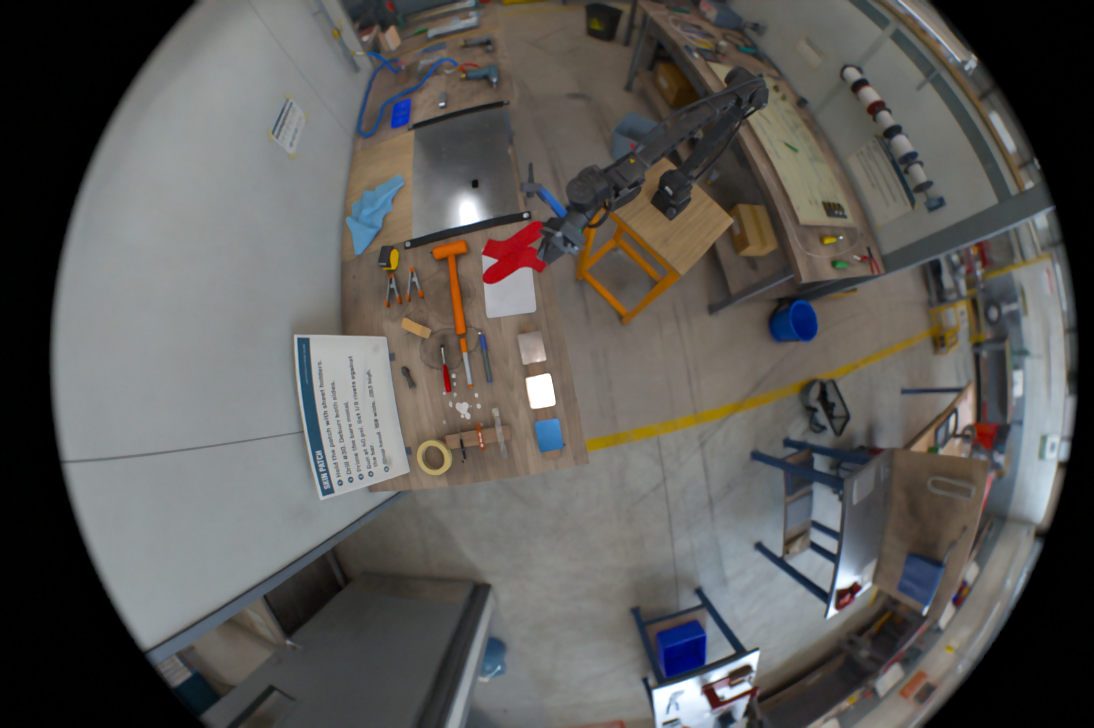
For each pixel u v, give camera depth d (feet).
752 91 1.338
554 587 5.606
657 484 5.835
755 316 6.154
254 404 1.579
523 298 3.057
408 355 2.993
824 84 2.761
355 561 5.495
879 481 2.986
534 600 5.566
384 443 2.686
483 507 5.725
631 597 5.611
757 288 4.361
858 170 3.087
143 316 0.577
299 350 2.071
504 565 5.627
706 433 5.934
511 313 3.043
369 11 5.057
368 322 3.010
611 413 5.928
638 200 3.142
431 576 5.547
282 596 3.207
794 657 5.358
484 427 2.958
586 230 4.015
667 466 5.868
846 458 3.965
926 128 1.302
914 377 6.206
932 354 6.317
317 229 2.571
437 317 3.030
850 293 5.824
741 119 1.802
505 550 5.658
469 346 3.015
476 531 5.677
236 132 1.092
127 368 0.441
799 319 5.809
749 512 5.812
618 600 5.601
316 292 2.567
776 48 3.210
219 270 1.267
